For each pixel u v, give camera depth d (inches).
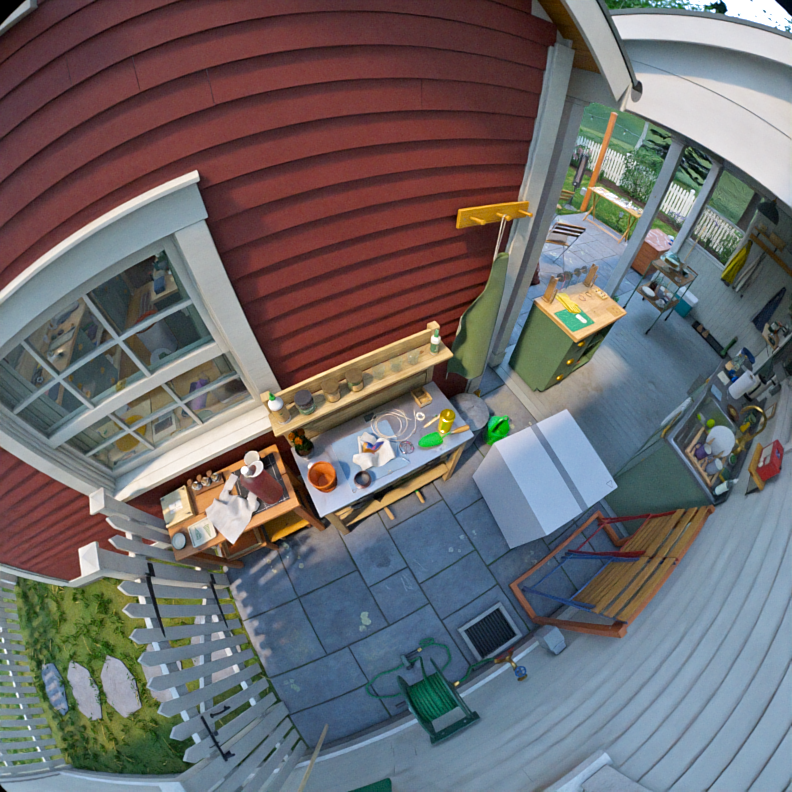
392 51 20.07
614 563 55.15
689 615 28.45
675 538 45.28
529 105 30.65
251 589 72.29
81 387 76.60
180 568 54.37
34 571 44.06
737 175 74.10
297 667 61.95
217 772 22.44
